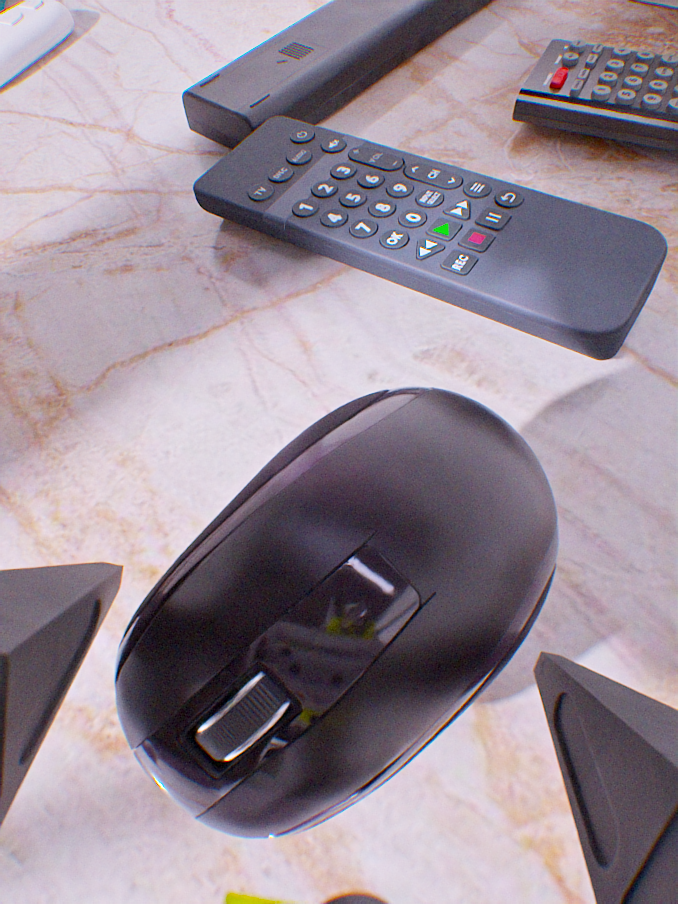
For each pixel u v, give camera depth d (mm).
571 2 350
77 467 207
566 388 209
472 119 296
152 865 145
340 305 238
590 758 106
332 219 231
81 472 206
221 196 245
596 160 272
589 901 135
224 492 198
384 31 308
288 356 226
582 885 137
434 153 284
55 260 265
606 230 217
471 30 342
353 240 225
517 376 213
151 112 323
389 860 142
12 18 354
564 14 343
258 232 264
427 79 319
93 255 265
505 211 227
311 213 234
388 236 223
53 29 362
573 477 191
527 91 273
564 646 164
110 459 208
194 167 293
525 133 287
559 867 139
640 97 263
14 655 75
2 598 90
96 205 284
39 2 365
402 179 241
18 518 199
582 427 200
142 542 191
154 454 208
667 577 172
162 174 292
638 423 199
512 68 318
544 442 198
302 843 145
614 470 191
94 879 145
